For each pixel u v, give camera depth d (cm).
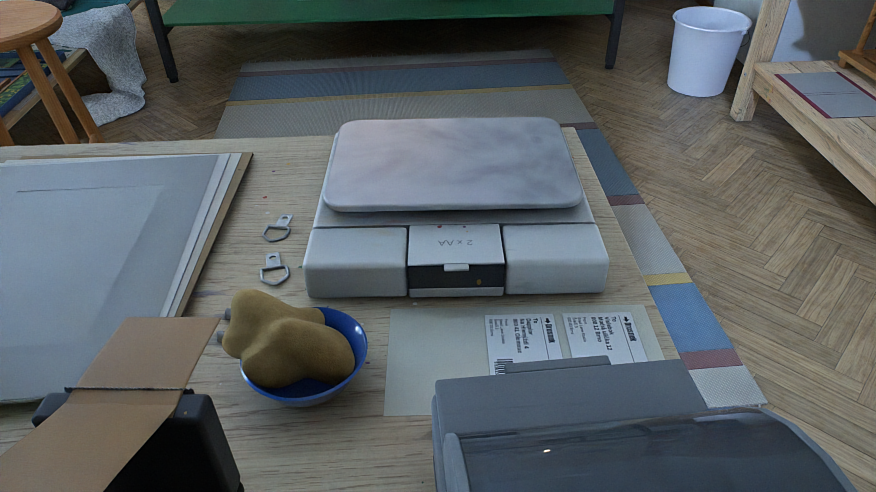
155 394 26.7
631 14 316.9
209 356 38.9
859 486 113.6
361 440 34.0
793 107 193.0
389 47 285.6
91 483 21.1
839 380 132.6
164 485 28.6
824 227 174.8
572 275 41.1
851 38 229.4
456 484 19.1
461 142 49.9
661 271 159.9
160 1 343.4
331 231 43.2
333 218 44.4
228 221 50.1
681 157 205.7
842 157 171.6
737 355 137.6
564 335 39.9
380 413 35.4
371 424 34.8
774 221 177.3
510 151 48.7
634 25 304.3
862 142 167.6
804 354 138.4
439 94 244.2
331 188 44.9
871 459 117.9
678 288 154.9
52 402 26.5
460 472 19.4
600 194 52.5
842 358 137.4
